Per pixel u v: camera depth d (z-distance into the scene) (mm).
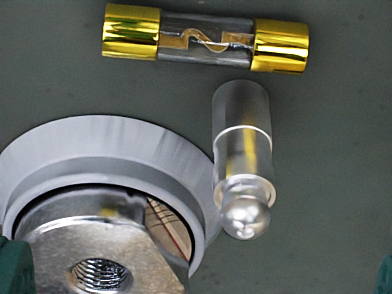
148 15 166
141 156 191
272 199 168
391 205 211
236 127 173
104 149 190
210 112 191
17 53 180
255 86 182
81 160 189
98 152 189
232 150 169
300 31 168
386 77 184
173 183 193
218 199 168
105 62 182
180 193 193
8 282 123
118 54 167
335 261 226
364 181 206
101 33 177
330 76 184
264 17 174
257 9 173
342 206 212
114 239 185
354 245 222
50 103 190
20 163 195
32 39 178
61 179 187
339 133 195
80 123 191
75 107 190
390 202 211
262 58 167
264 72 172
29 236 186
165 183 191
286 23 169
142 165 191
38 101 189
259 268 228
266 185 166
